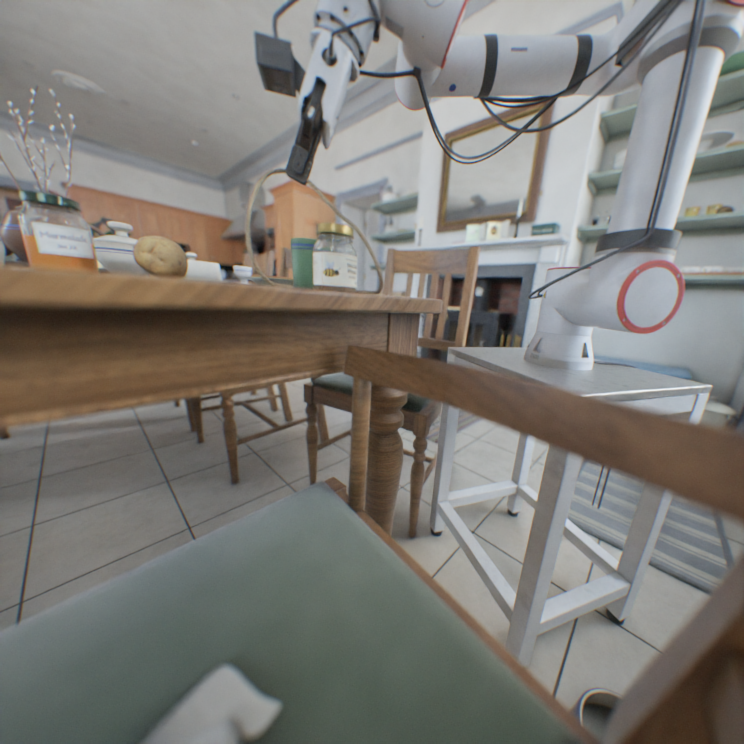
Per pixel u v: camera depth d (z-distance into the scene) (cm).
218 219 685.5
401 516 104.1
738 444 14.5
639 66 45.0
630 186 46.5
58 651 22.6
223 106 405.2
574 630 70.9
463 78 50.5
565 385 49.2
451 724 20.1
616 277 47.6
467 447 157.4
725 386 195.8
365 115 371.2
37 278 18.4
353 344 47.0
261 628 24.9
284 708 20.3
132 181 592.5
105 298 20.8
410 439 161.9
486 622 71.2
